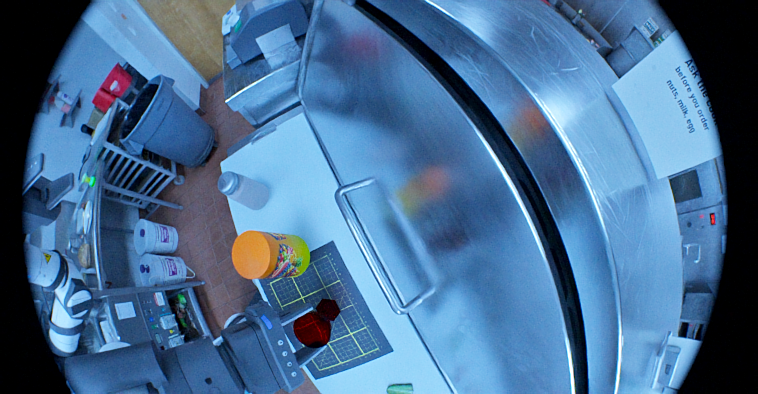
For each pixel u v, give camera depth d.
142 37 0.478
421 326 0.301
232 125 1.478
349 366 0.304
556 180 0.089
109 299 0.360
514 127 0.103
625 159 0.071
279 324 0.183
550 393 0.107
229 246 1.282
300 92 0.375
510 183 0.121
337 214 0.359
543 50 0.087
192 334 0.953
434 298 0.244
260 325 0.167
